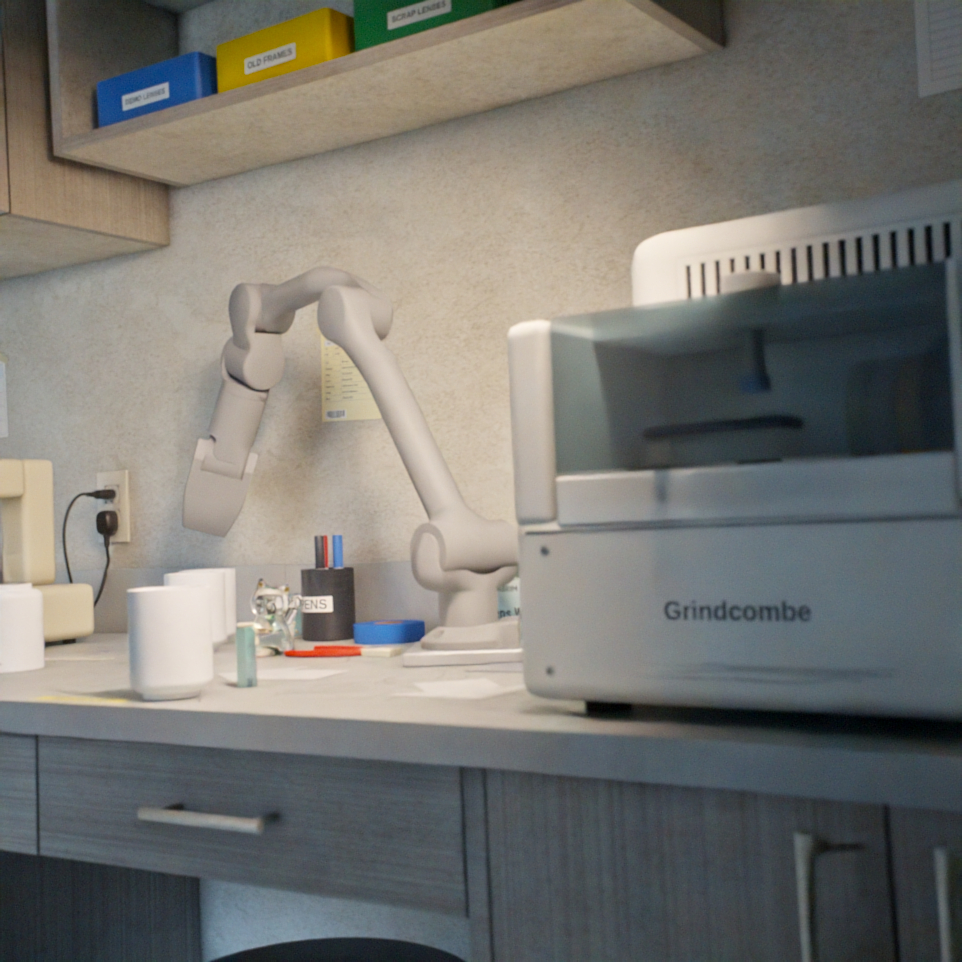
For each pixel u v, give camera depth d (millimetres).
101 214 1991
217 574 1689
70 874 1855
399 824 1057
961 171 1424
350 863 1085
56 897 1835
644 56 1585
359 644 1707
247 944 1991
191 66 1786
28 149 1893
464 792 1023
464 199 1784
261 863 1140
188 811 1190
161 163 1948
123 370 2160
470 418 1775
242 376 1796
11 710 1283
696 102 1596
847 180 1492
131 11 2000
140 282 2139
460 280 1786
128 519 2145
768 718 962
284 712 1100
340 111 1738
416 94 1683
